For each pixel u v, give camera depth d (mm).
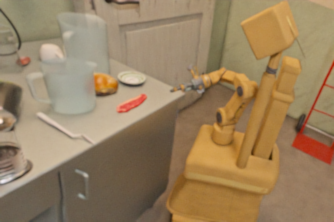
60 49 1181
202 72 2488
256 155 1253
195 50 2233
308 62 2558
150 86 1144
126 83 1113
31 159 737
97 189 975
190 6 1904
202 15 2108
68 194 864
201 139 1239
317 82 2619
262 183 1182
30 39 1171
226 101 2784
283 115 1115
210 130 1306
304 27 2424
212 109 2588
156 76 1890
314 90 2669
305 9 2354
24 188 694
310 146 2543
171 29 1826
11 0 1072
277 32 750
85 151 802
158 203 1634
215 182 1191
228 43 2776
